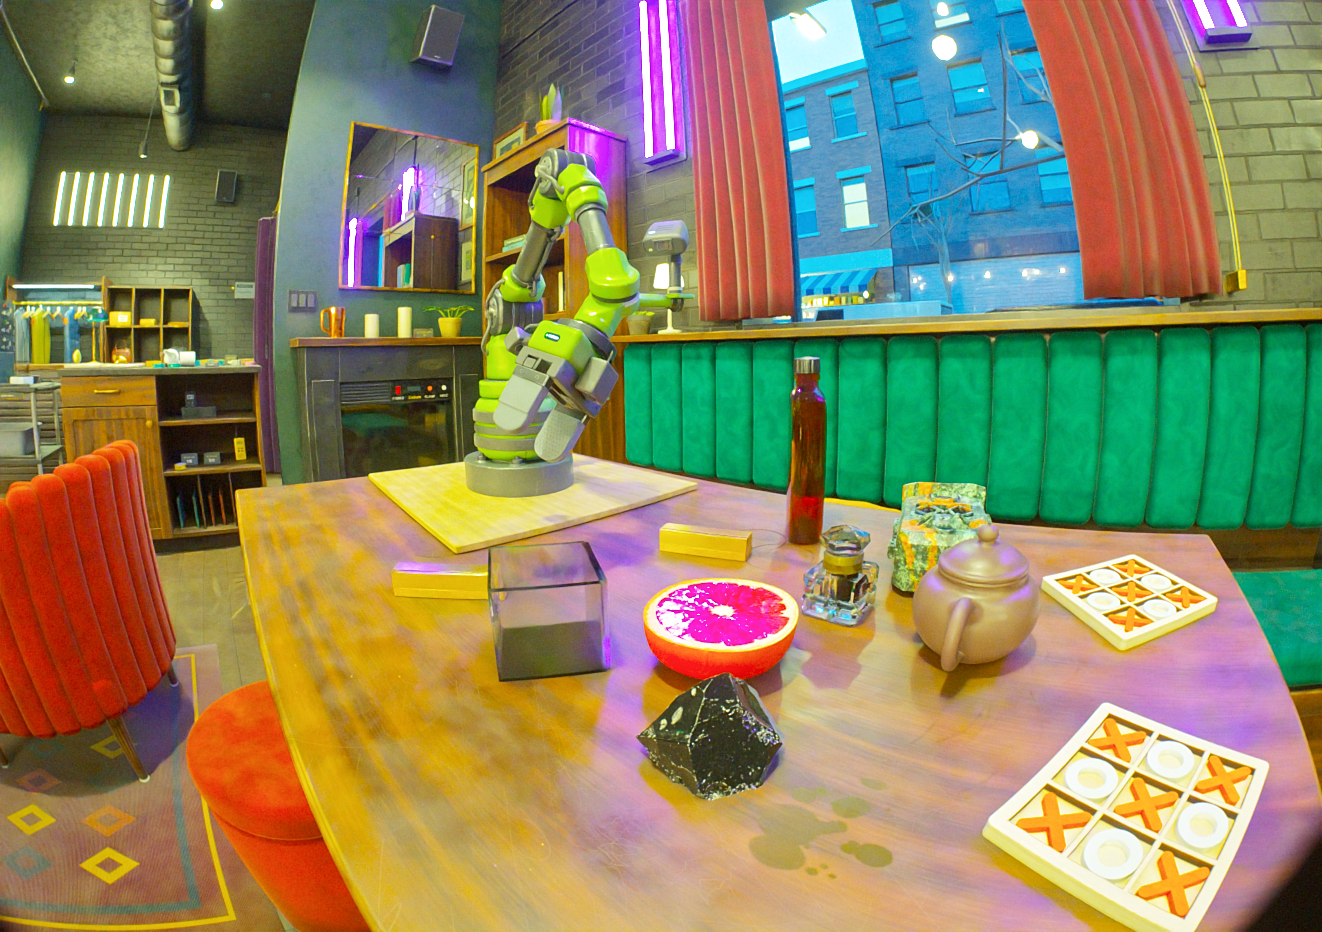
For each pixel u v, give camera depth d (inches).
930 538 14.69
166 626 31.43
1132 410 31.91
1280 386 19.43
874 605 14.81
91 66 98.09
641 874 5.61
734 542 20.12
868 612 14.42
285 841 13.00
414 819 6.49
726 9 65.07
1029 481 39.49
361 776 7.38
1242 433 22.58
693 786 7.71
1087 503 34.76
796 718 9.78
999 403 42.41
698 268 72.53
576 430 20.60
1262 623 11.93
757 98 62.98
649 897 5.07
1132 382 32.03
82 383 57.76
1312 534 14.91
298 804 14.10
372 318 95.44
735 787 7.62
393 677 11.37
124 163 140.89
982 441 43.65
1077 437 36.07
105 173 133.58
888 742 8.23
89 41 86.22
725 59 66.41
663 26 77.64
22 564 16.86
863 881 4.69
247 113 168.70
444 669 12.12
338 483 31.27
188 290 159.33
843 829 6.03
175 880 12.24
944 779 6.58
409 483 30.93
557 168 24.23
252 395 95.33
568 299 78.45
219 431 90.68
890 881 4.51
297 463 89.92
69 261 125.82
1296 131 16.55
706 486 32.07
